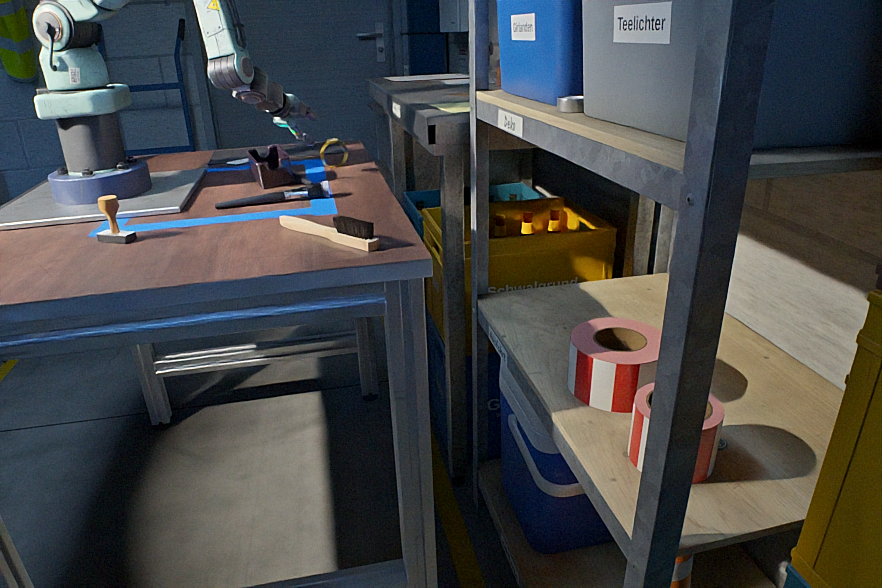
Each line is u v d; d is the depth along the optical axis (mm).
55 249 827
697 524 641
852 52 476
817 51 468
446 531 1361
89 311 677
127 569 1275
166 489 1510
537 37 816
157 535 1366
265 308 745
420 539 955
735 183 447
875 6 463
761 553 1095
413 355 806
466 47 2707
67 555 1310
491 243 1321
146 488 1514
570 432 799
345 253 769
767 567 1081
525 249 1347
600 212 1600
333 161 1329
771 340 1017
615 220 1523
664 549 599
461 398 1387
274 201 1010
